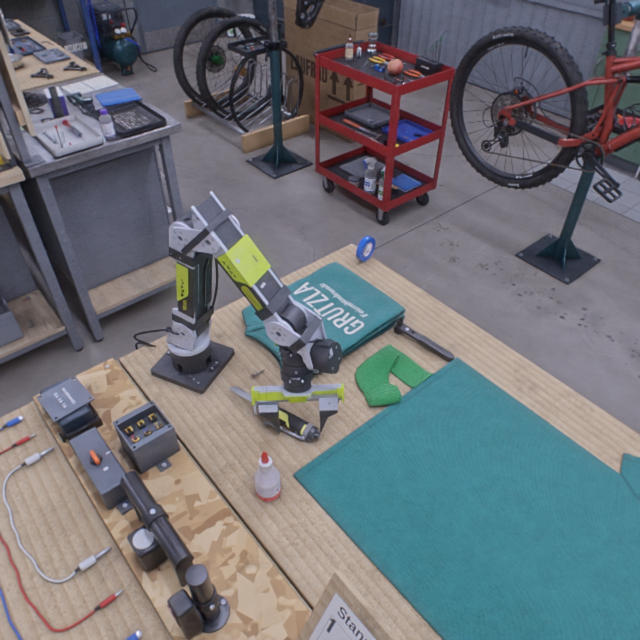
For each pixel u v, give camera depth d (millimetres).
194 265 1024
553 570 940
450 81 2928
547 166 2541
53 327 2383
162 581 910
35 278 2905
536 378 1270
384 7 5319
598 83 2169
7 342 2297
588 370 2451
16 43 2981
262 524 1005
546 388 1248
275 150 3794
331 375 1273
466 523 1004
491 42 2472
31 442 1130
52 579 926
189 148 4041
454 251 3111
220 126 4328
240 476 1077
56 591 912
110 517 992
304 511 1024
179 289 1081
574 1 4073
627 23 3392
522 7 4390
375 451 1117
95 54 4722
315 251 3100
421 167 3847
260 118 4446
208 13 4046
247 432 1154
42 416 1179
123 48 4927
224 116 4163
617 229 3295
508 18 4519
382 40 5528
